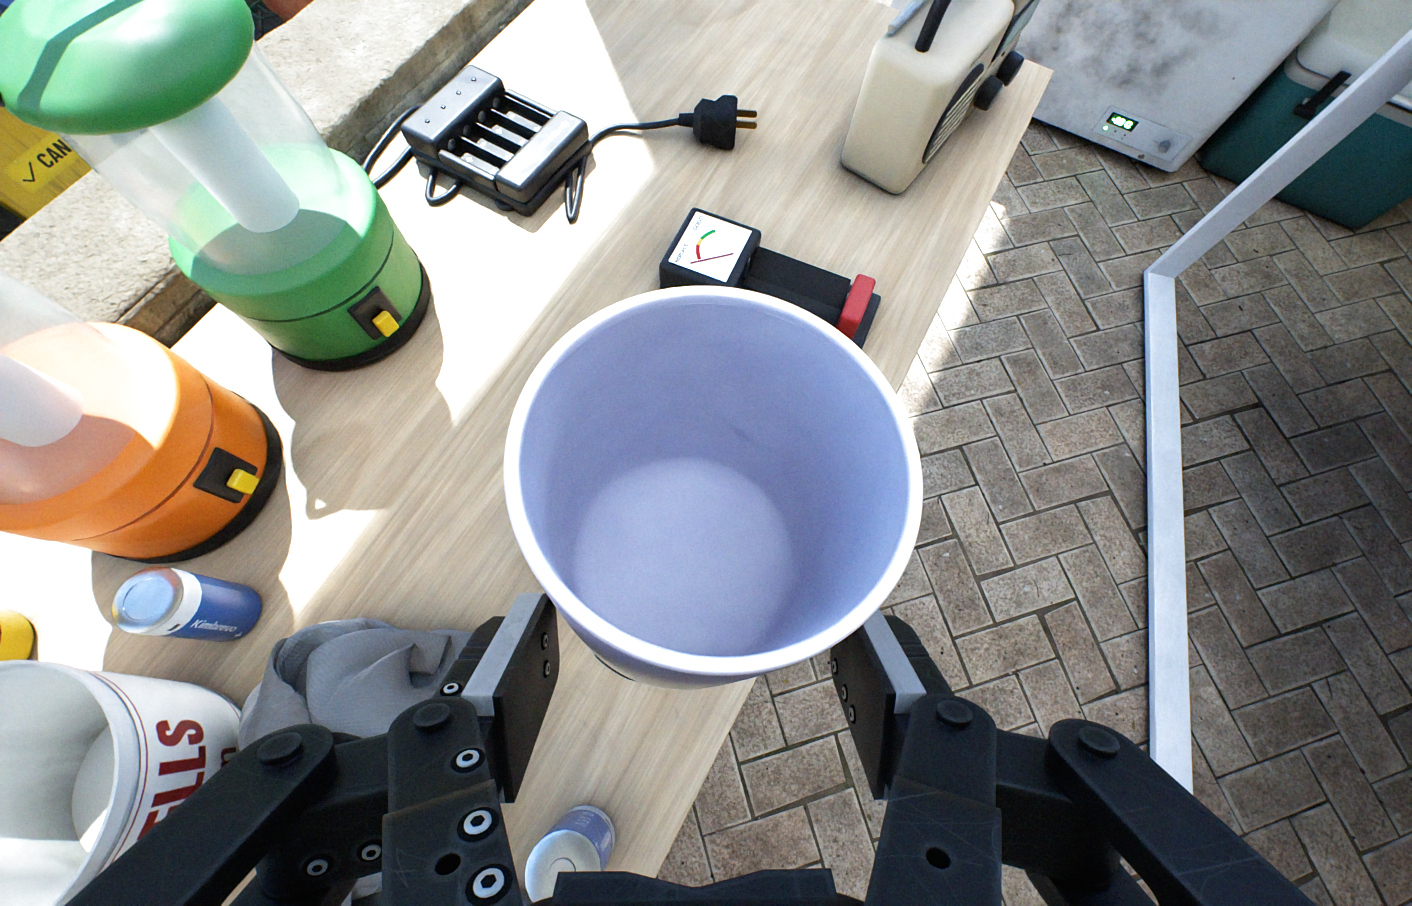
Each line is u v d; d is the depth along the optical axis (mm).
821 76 523
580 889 65
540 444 110
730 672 87
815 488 150
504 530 369
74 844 297
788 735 1179
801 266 424
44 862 280
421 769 79
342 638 297
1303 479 1427
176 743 265
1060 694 1226
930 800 69
